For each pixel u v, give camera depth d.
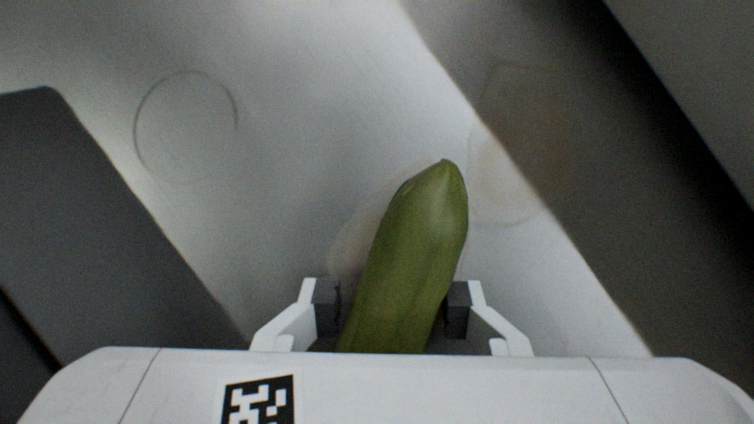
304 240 0.190
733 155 0.156
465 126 0.185
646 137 0.183
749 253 0.185
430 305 0.154
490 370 0.121
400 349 0.155
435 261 0.149
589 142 0.184
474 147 0.186
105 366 0.122
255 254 0.191
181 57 0.187
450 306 0.159
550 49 0.183
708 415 0.108
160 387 0.116
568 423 0.107
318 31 0.185
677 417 0.108
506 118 0.185
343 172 0.188
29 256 0.194
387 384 0.117
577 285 0.188
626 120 0.183
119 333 0.194
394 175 0.187
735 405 0.109
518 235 0.187
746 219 0.184
